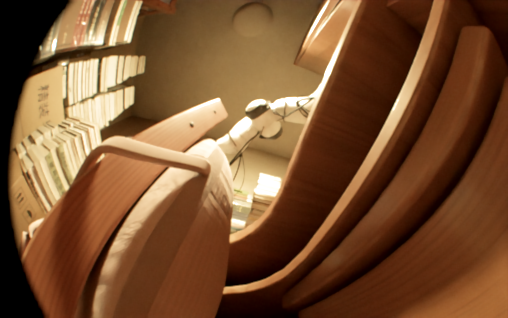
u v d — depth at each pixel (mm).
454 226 58
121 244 67
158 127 141
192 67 1517
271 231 315
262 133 725
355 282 121
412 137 90
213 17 1166
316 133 206
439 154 65
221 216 170
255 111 619
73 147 154
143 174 112
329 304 141
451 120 57
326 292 160
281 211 283
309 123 203
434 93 71
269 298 270
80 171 52
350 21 131
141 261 70
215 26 1249
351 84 170
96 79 290
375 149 108
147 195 110
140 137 114
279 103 649
